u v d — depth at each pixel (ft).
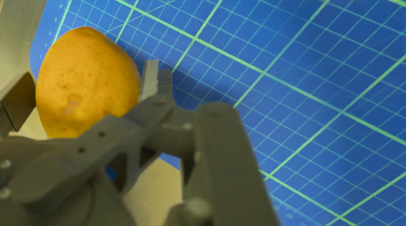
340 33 0.360
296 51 0.386
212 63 0.437
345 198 0.417
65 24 0.525
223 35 0.418
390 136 0.371
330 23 0.361
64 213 0.170
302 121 0.409
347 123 0.387
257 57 0.408
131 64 0.361
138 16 0.463
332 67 0.374
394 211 0.395
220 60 0.431
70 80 0.339
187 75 0.459
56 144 0.233
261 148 0.445
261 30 0.396
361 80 0.366
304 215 0.449
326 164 0.413
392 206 0.395
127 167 0.230
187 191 0.213
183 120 0.232
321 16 0.363
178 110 0.246
